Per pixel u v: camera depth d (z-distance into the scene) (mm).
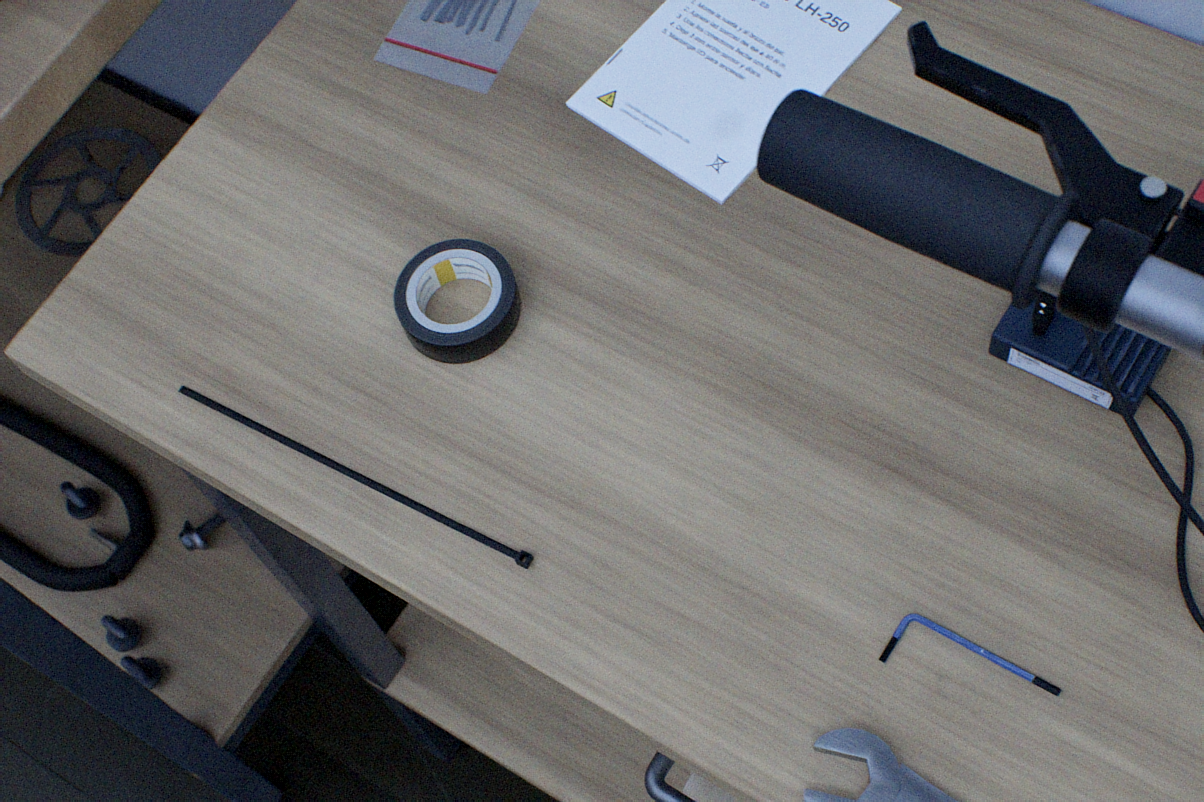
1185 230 467
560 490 706
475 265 742
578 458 711
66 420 1470
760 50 786
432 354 735
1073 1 777
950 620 659
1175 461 675
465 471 716
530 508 705
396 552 704
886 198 468
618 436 713
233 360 756
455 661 1282
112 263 788
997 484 681
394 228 775
